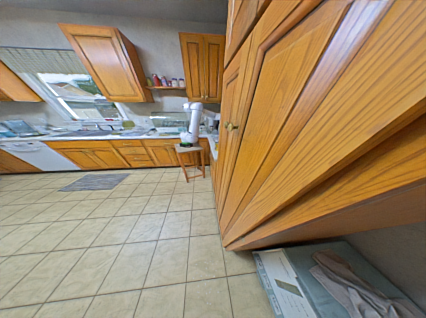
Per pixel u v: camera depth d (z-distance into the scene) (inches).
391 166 2.56
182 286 26.42
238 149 12.30
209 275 28.19
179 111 67.78
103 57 40.39
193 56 42.44
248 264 30.23
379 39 2.21
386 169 2.64
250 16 7.14
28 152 56.33
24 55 43.63
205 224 40.63
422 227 12.74
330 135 3.16
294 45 4.15
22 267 29.41
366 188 2.98
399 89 2.03
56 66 46.77
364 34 2.63
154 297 24.86
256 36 6.60
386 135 2.39
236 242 17.60
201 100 54.51
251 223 9.33
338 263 15.80
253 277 27.90
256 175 8.12
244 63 8.52
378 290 13.95
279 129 5.27
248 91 8.26
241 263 30.42
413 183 2.38
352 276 14.61
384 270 15.75
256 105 7.23
